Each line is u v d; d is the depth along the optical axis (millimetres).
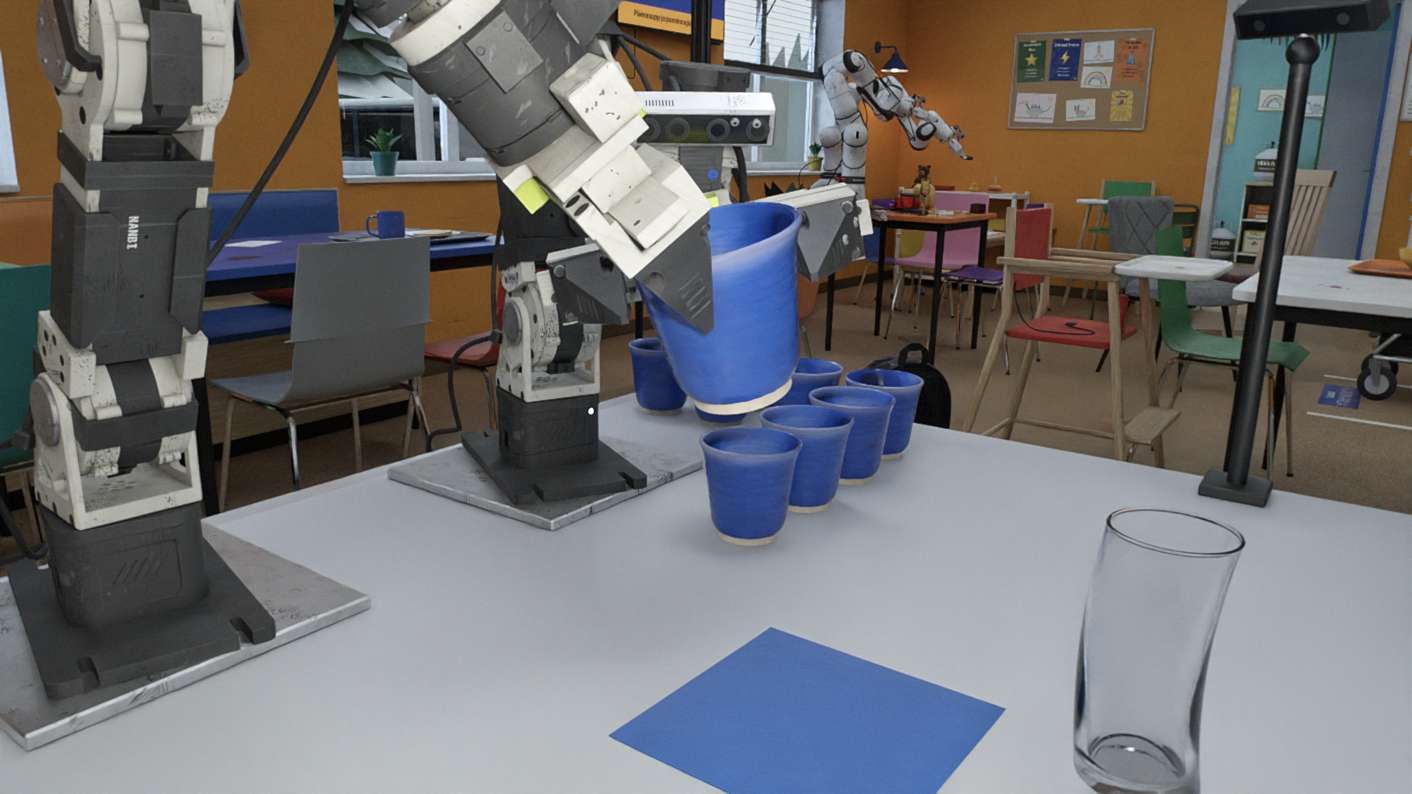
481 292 4682
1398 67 6008
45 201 3063
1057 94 7256
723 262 419
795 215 448
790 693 585
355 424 2759
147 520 610
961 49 7626
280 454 3329
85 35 459
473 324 4674
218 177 3561
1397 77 6021
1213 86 6651
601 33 837
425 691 582
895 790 497
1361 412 4201
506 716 558
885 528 852
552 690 587
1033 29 7280
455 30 348
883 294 7407
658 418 1184
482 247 2957
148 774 496
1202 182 6807
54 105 3084
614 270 553
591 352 924
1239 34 895
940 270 4803
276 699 569
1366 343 5857
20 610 626
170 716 548
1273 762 526
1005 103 7507
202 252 561
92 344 548
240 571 713
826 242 539
